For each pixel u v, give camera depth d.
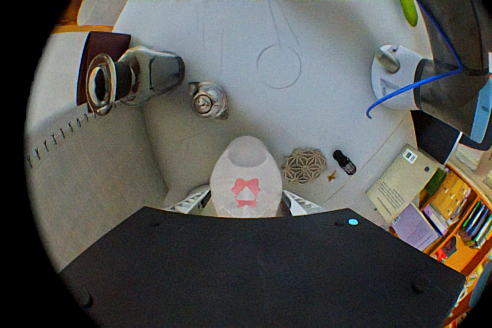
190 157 0.224
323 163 0.272
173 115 0.185
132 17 0.081
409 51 0.132
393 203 0.273
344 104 0.221
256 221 0.063
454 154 0.641
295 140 0.241
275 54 0.171
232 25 0.141
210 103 0.163
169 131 0.195
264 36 0.156
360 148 0.275
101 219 0.065
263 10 0.136
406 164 0.282
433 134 0.333
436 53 0.067
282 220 0.065
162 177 0.230
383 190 0.315
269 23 0.147
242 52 0.163
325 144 0.255
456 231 0.343
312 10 0.141
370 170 0.318
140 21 0.093
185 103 0.181
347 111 0.229
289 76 0.189
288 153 0.251
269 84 0.191
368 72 0.197
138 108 0.155
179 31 0.127
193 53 0.149
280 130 0.228
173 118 0.187
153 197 0.190
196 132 0.206
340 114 0.230
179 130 0.198
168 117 0.184
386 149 0.294
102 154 0.085
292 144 0.244
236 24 0.141
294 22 0.150
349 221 0.060
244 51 0.162
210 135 0.212
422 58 0.112
